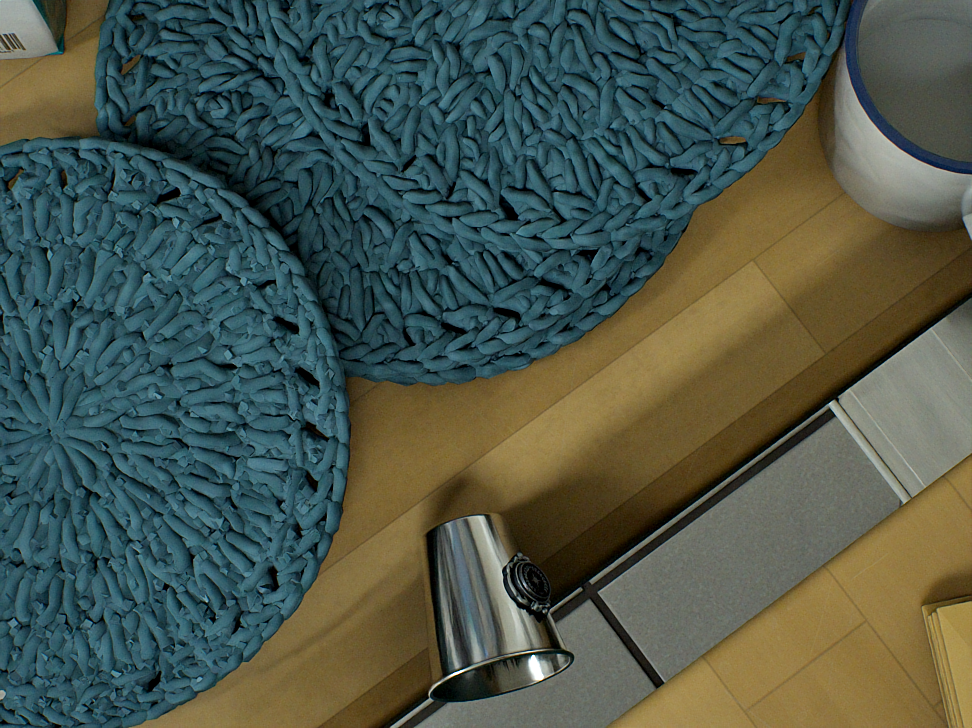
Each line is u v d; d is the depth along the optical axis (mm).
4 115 836
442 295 801
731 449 812
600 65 789
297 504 782
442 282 802
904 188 781
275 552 781
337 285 803
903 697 638
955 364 1281
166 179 796
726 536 1569
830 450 1579
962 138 828
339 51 799
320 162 811
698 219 827
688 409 815
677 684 639
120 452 791
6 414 797
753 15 785
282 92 815
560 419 814
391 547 807
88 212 798
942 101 831
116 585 788
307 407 783
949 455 1414
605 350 819
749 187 829
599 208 790
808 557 1566
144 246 793
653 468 811
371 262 804
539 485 810
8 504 794
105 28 819
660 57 788
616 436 813
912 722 636
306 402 784
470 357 797
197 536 784
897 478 1570
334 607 803
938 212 797
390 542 807
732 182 785
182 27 821
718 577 1564
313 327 786
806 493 1574
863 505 1572
